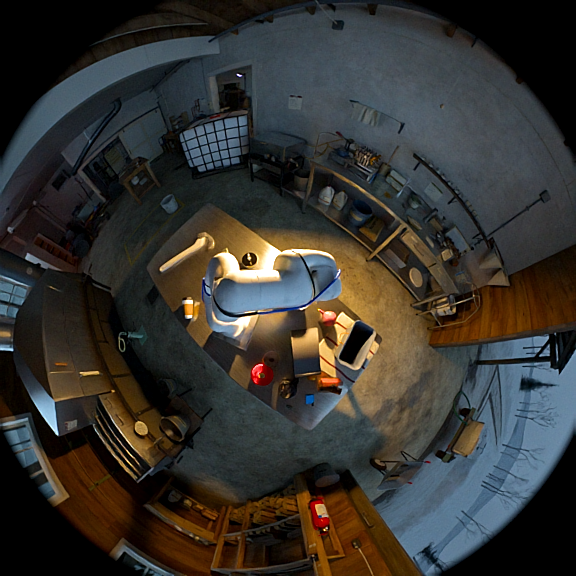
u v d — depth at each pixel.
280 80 0.582
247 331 0.755
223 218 0.934
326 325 0.769
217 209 0.953
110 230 1.806
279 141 1.322
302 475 1.049
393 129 0.678
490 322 0.649
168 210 1.828
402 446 1.192
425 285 1.672
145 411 0.751
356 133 1.003
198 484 0.780
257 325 0.784
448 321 1.481
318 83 0.526
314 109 0.929
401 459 1.085
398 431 1.300
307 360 0.668
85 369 0.360
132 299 1.529
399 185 1.117
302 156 1.568
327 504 0.534
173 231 1.841
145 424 0.617
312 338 0.694
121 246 1.722
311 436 1.311
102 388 0.447
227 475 0.981
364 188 1.112
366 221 1.714
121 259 1.660
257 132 1.656
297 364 0.662
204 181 2.153
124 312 1.461
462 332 1.093
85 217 1.429
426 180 0.904
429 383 1.515
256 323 0.786
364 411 1.418
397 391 1.492
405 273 1.678
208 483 0.839
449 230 1.014
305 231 1.946
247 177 2.194
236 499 0.759
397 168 1.072
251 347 0.753
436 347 1.562
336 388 0.666
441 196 0.886
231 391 1.410
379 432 1.316
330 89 0.564
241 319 0.694
